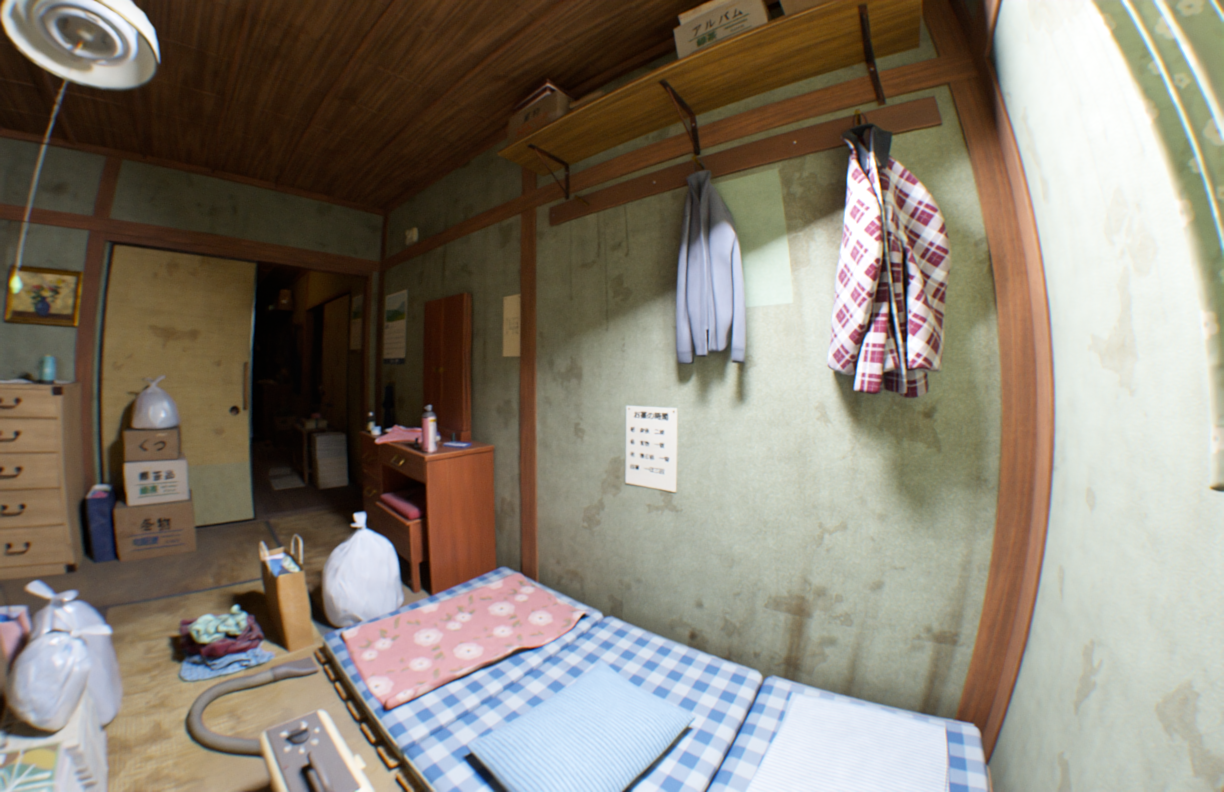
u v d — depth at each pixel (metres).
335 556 1.393
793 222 1.109
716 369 1.260
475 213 2.236
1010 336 0.699
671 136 1.410
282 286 5.942
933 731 0.595
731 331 1.233
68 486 1.270
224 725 0.739
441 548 1.697
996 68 0.626
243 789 0.568
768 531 1.095
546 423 1.760
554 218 1.775
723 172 1.249
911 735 0.609
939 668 0.699
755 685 0.940
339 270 2.858
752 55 1.000
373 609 1.365
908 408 0.870
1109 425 0.377
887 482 0.887
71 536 1.216
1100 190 0.364
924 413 0.841
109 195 1.680
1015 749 0.411
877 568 0.869
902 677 0.758
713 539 1.212
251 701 0.858
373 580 1.396
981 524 0.708
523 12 1.264
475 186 2.259
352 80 1.564
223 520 2.106
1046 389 0.600
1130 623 0.242
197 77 1.331
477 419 2.104
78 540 1.298
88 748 0.421
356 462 3.321
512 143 1.578
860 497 0.930
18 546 1.003
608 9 1.252
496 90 1.732
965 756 0.496
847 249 0.906
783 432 1.099
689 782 0.646
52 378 1.275
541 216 1.862
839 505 0.966
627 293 1.515
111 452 1.660
